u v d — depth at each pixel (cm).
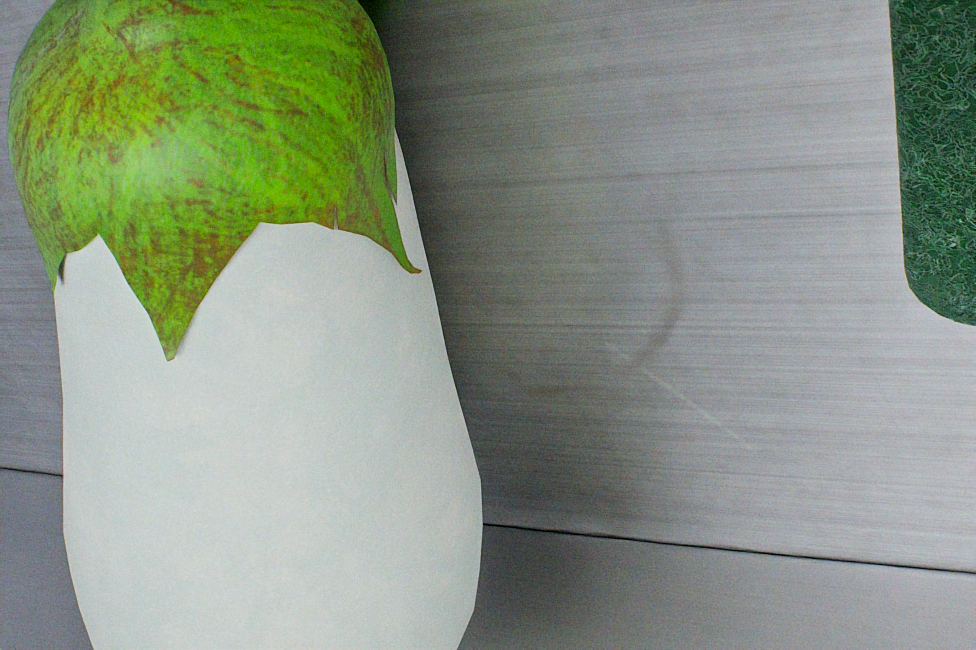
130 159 14.2
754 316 19.8
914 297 18.1
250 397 16.6
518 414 24.8
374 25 17.7
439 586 20.8
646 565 26.5
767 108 16.3
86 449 18.6
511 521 28.7
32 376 32.1
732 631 24.7
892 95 15.4
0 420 35.5
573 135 18.0
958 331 18.4
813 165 16.8
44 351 30.5
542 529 28.5
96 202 14.5
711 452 23.4
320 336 16.5
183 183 14.2
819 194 17.2
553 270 20.7
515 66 17.4
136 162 14.2
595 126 17.7
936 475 21.5
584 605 26.5
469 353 23.7
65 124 14.4
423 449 19.3
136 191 14.3
